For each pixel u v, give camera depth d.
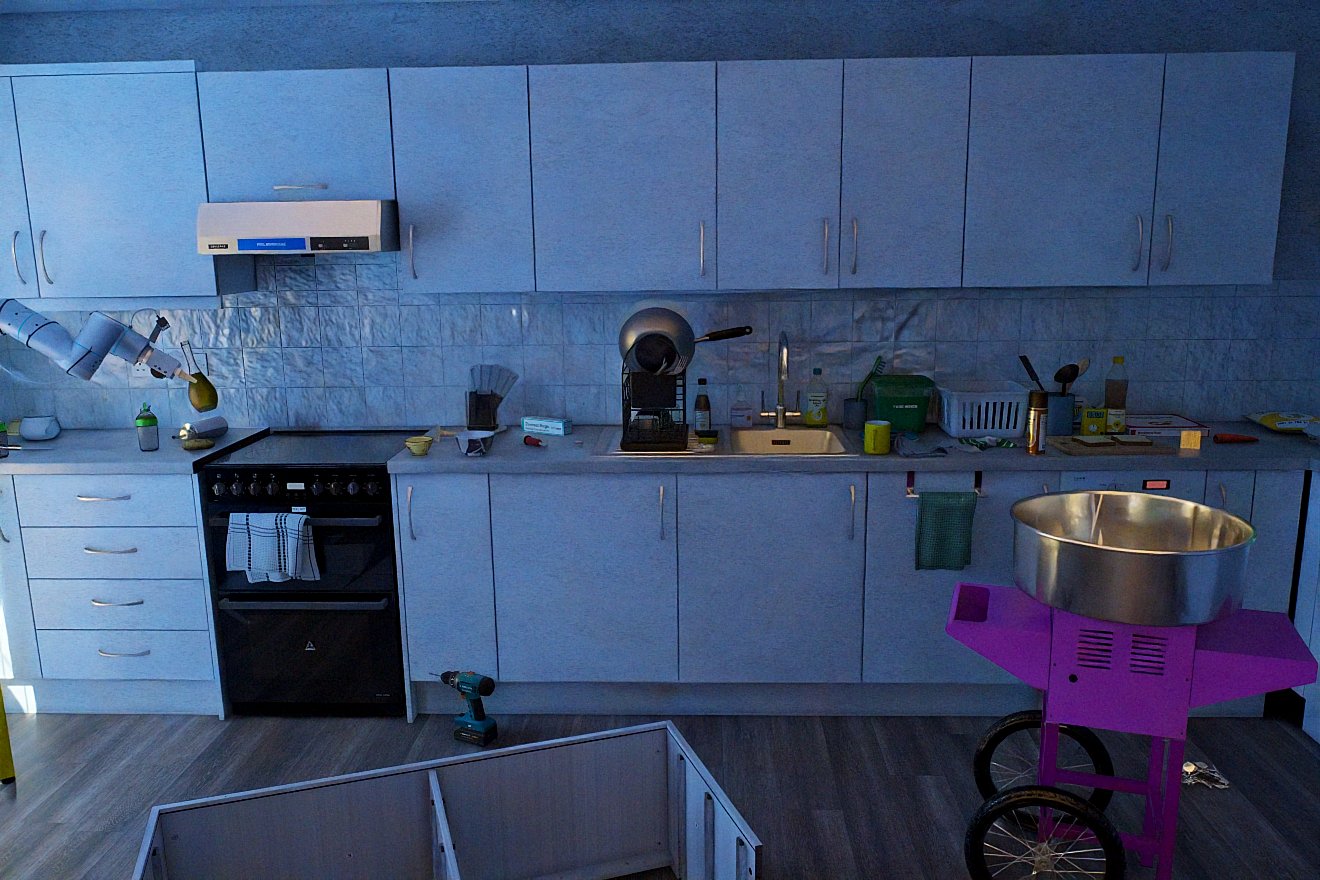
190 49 3.581
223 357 3.796
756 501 3.239
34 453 3.429
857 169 3.273
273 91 3.291
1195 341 3.650
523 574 3.319
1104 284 3.317
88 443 3.586
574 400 3.780
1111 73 3.184
